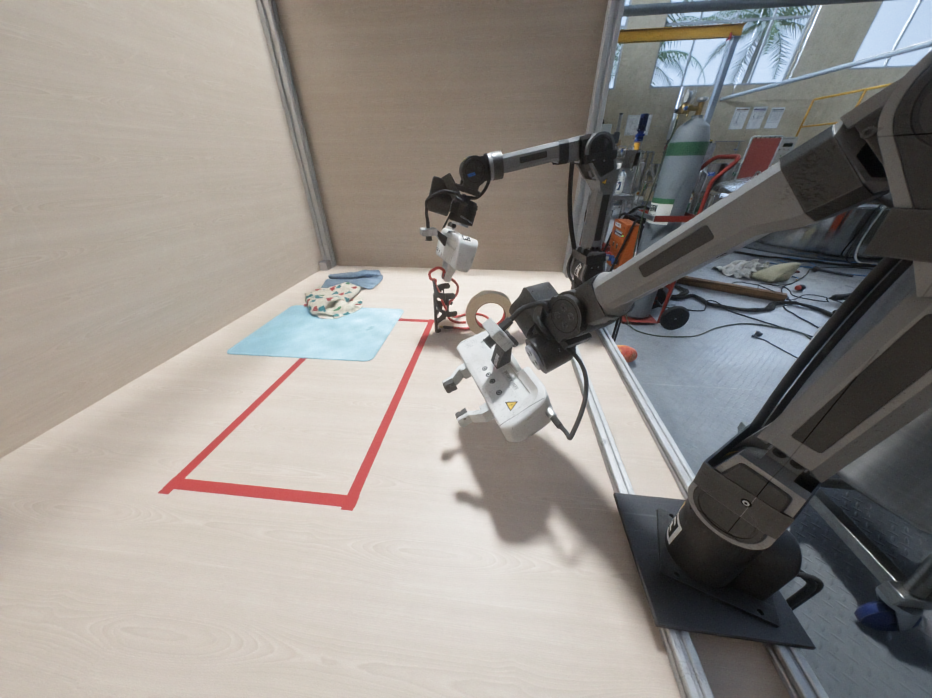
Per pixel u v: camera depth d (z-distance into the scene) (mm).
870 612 827
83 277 582
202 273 813
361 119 1097
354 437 527
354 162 1172
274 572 355
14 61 489
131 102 641
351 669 287
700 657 292
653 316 2568
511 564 360
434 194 662
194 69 765
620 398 608
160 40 688
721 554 288
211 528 398
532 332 466
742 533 254
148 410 589
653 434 518
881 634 851
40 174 522
